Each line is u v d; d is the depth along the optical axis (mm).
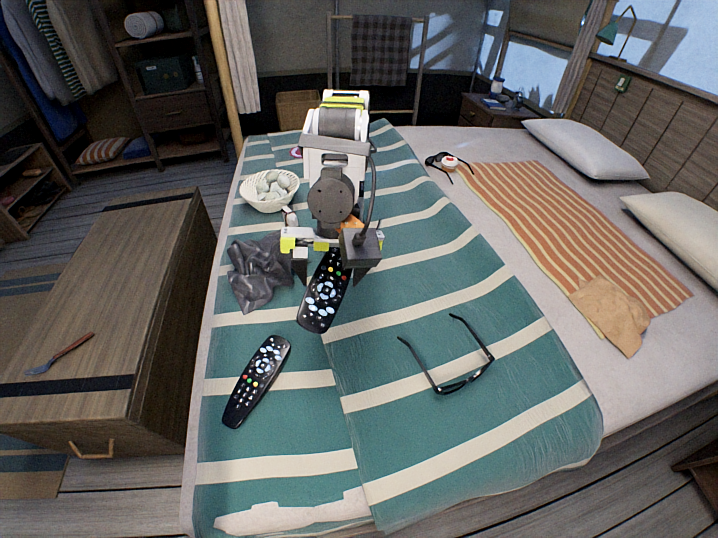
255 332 627
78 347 675
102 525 706
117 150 2141
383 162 1162
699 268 745
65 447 691
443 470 442
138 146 2149
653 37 1090
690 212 823
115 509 743
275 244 722
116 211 1107
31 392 575
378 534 762
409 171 1084
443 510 556
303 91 2393
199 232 1229
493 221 930
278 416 506
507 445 468
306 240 487
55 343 676
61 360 644
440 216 900
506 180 1121
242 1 995
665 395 527
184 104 1897
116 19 1725
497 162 1234
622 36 1235
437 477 437
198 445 459
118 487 788
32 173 1718
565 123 1349
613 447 909
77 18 1495
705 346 601
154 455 846
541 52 1811
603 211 1018
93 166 2078
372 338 626
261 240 826
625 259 825
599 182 1185
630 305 641
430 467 444
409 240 844
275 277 734
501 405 521
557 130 1301
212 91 1921
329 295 484
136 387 640
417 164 1130
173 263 951
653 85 1082
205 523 380
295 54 2273
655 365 572
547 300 710
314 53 2308
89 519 711
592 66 1368
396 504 417
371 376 567
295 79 2430
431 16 2223
